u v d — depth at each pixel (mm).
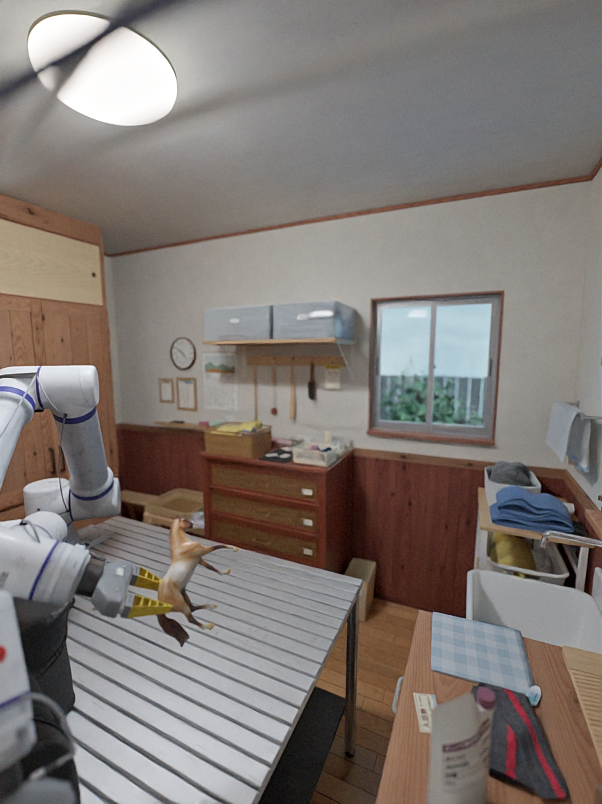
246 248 2486
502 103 1196
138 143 1425
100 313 2360
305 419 2454
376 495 2302
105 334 2400
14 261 1922
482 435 2078
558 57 999
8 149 214
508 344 1907
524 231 1817
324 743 1265
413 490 2200
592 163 1571
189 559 742
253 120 1291
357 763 1404
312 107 1223
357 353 2251
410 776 625
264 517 2137
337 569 2221
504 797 590
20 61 1005
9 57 989
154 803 665
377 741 1487
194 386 2810
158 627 1114
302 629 1111
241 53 995
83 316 2257
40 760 529
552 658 869
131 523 1809
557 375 1832
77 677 935
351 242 2185
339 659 1902
